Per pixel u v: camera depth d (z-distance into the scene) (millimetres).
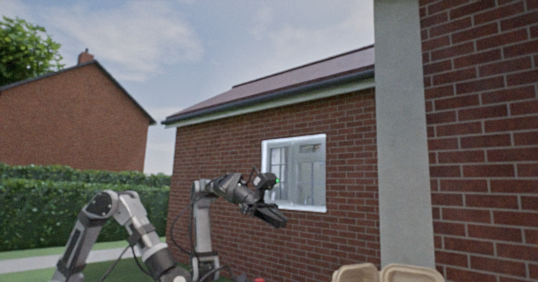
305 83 4073
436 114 1777
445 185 1688
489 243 1520
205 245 1121
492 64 1632
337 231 3644
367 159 3538
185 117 5731
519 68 1552
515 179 1493
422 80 1860
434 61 1831
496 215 1519
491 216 1532
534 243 1411
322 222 3797
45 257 5601
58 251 6143
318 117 4089
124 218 723
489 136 1590
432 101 1803
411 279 871
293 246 4026
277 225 830
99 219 771
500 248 1489
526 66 1534
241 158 4968
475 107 1653
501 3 1650
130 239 708
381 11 2117
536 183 1439
